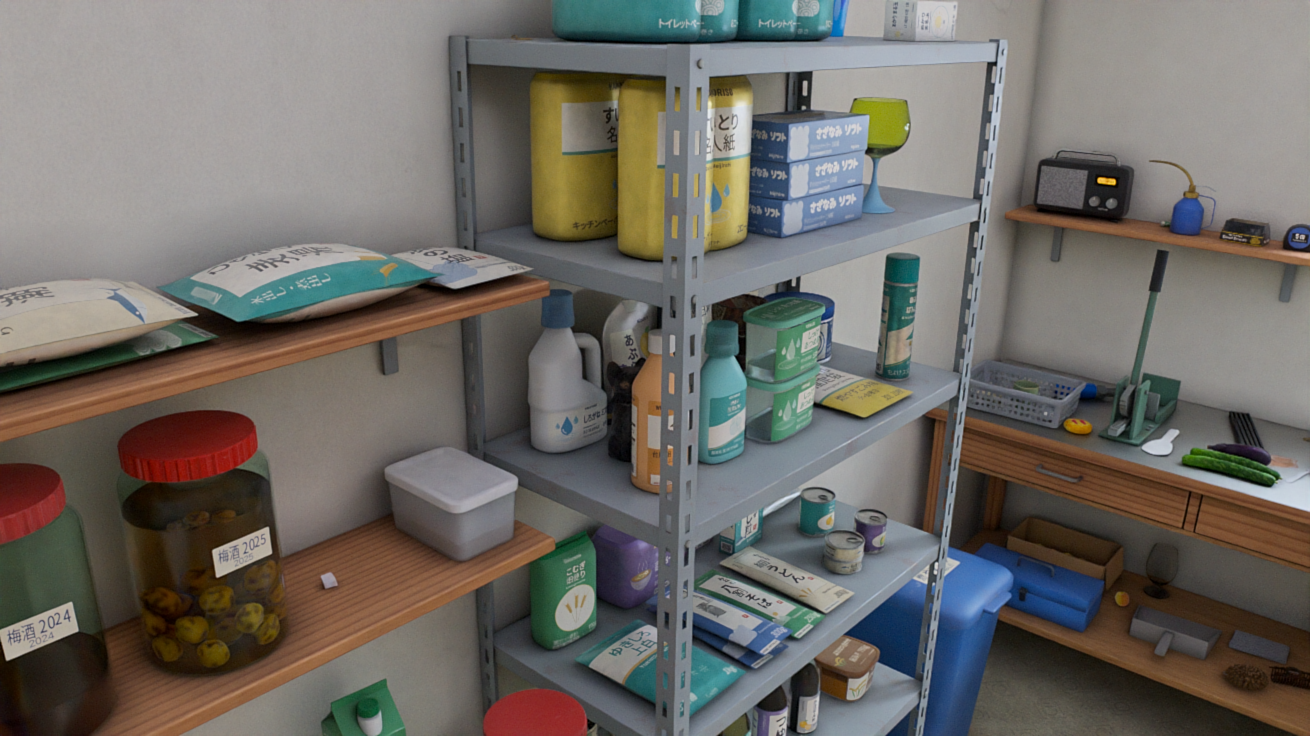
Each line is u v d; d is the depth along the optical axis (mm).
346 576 1368
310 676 1501
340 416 1438
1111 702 2878
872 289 2525
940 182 2672
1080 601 2801
